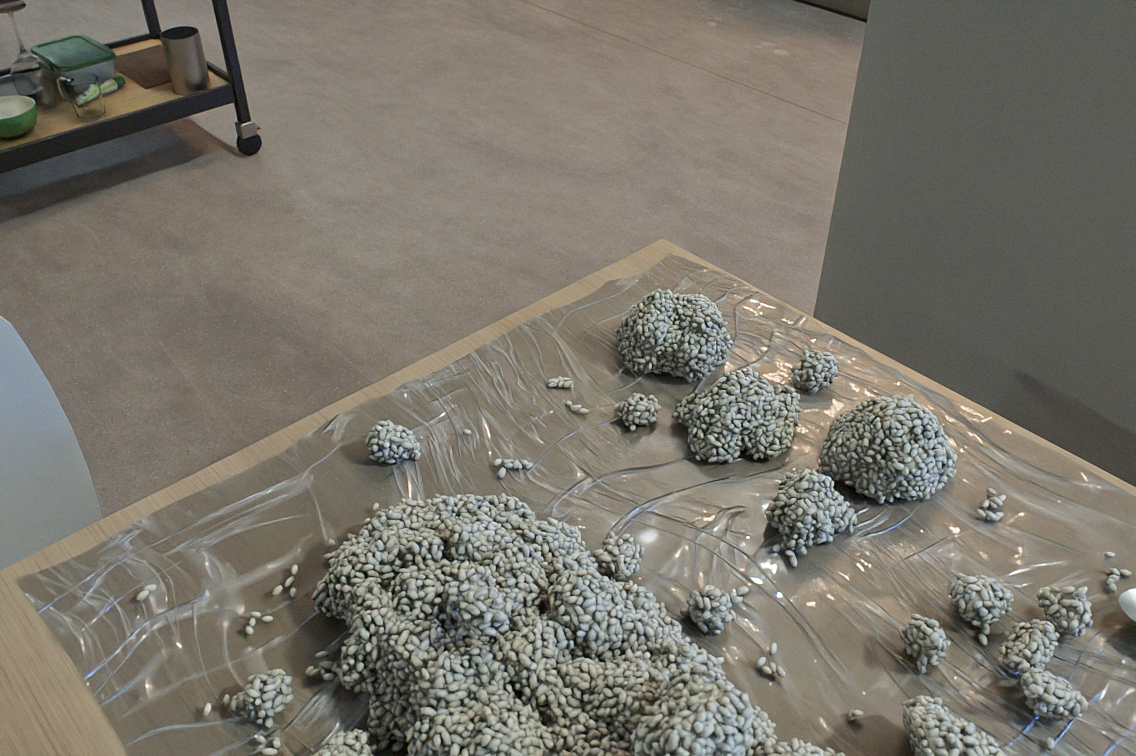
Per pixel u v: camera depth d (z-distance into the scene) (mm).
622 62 2916
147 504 490
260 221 2215
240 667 417
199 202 2282
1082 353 772
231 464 512
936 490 491
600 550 449
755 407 508
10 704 404
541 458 514
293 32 3115
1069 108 736
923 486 482
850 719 395
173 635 430
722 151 2470
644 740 330
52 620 436
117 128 2211
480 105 2687
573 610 397
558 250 2116
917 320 966
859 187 1014
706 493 494
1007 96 793
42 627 434
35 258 2100
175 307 1958
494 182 2351
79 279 2037
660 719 332
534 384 561
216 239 2156
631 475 504
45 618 437
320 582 437
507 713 364
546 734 361
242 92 2366
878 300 1022
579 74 2848
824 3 3244
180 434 1671
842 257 1071
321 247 2129
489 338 595
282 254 2108
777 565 459
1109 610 438
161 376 1791
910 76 902
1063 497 491
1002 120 803
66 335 1888
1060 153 753
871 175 990
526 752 355
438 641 393
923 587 448
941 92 866
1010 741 390
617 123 2597
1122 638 427
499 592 389
